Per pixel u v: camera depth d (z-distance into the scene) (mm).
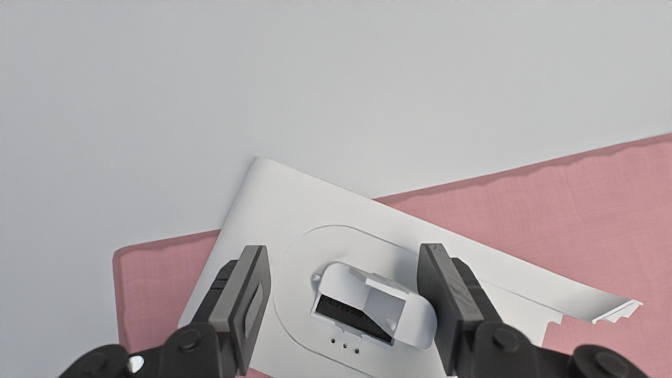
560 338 149
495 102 168
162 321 147
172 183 158
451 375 84
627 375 60
